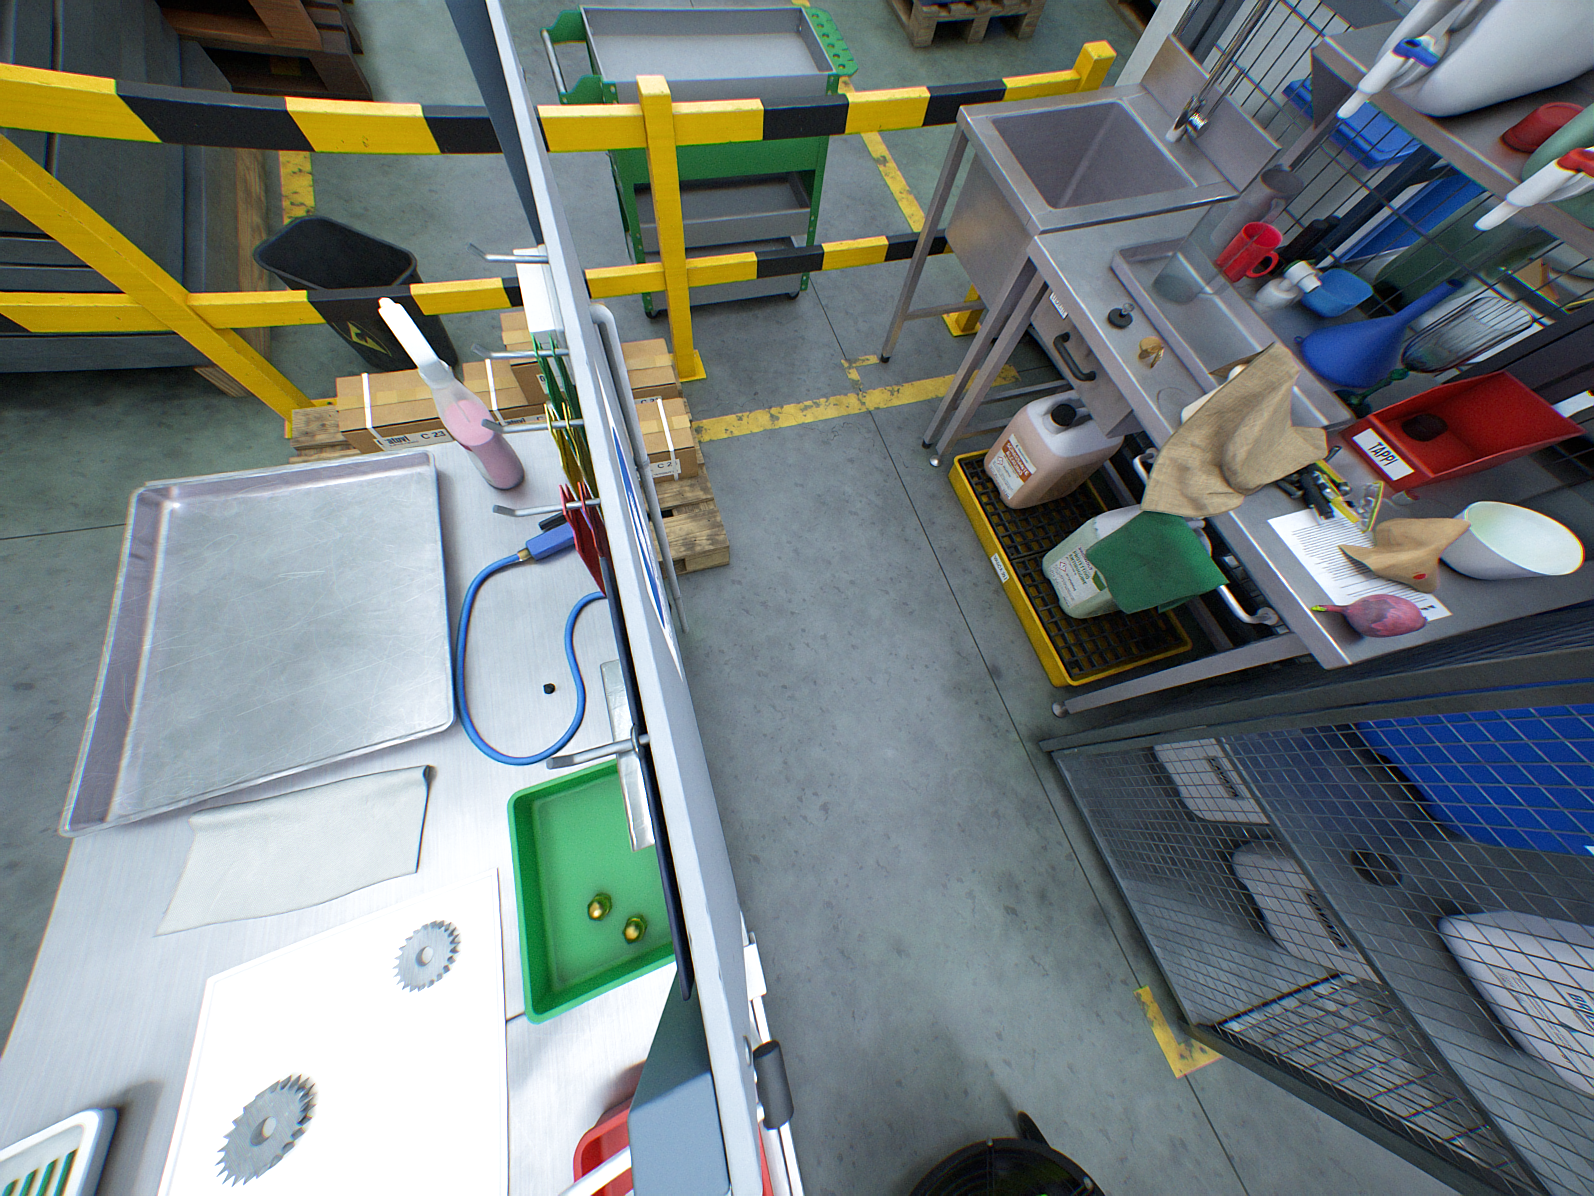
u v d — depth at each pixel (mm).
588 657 764
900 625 1783
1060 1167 1103
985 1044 1354
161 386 1861
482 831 665
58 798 1390
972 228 1614
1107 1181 1290
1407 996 944
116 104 1150
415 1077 575
